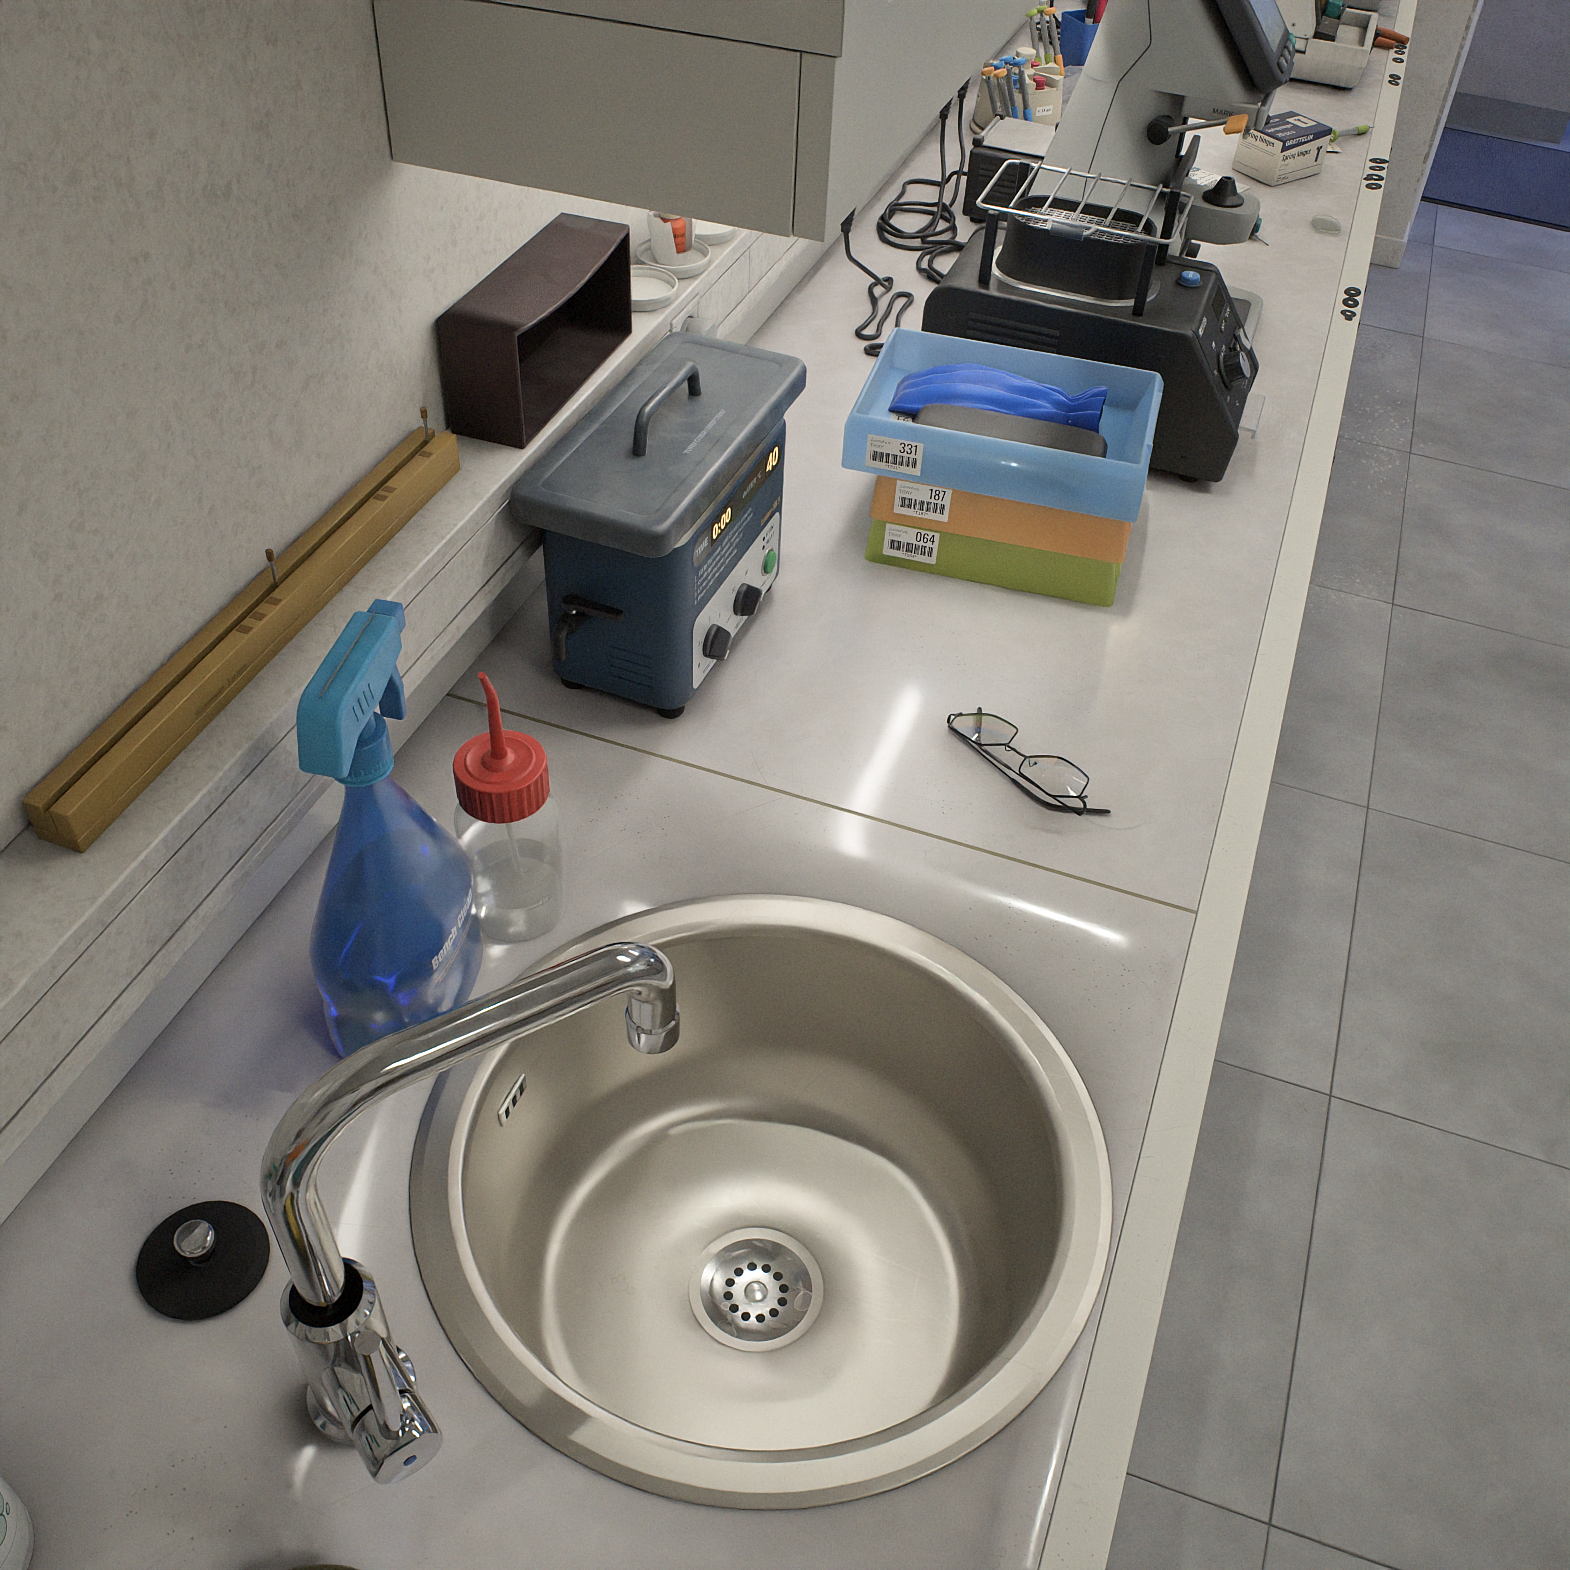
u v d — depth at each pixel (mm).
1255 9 1335
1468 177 4436
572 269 1038
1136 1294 791
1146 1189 837
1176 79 1381
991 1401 742
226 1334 752
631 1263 960
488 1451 716
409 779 1050
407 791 1041
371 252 888
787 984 997
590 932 954
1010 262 1336
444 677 1106
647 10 766
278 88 767
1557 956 2201
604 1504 701
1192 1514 1597
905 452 1182
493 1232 898
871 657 1171
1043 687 1153
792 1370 913
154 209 708
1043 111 1943
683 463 1014
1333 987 2140
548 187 853
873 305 1603
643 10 767
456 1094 860
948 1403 742
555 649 1037
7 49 601
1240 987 2134
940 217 1783
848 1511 703
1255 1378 1711
